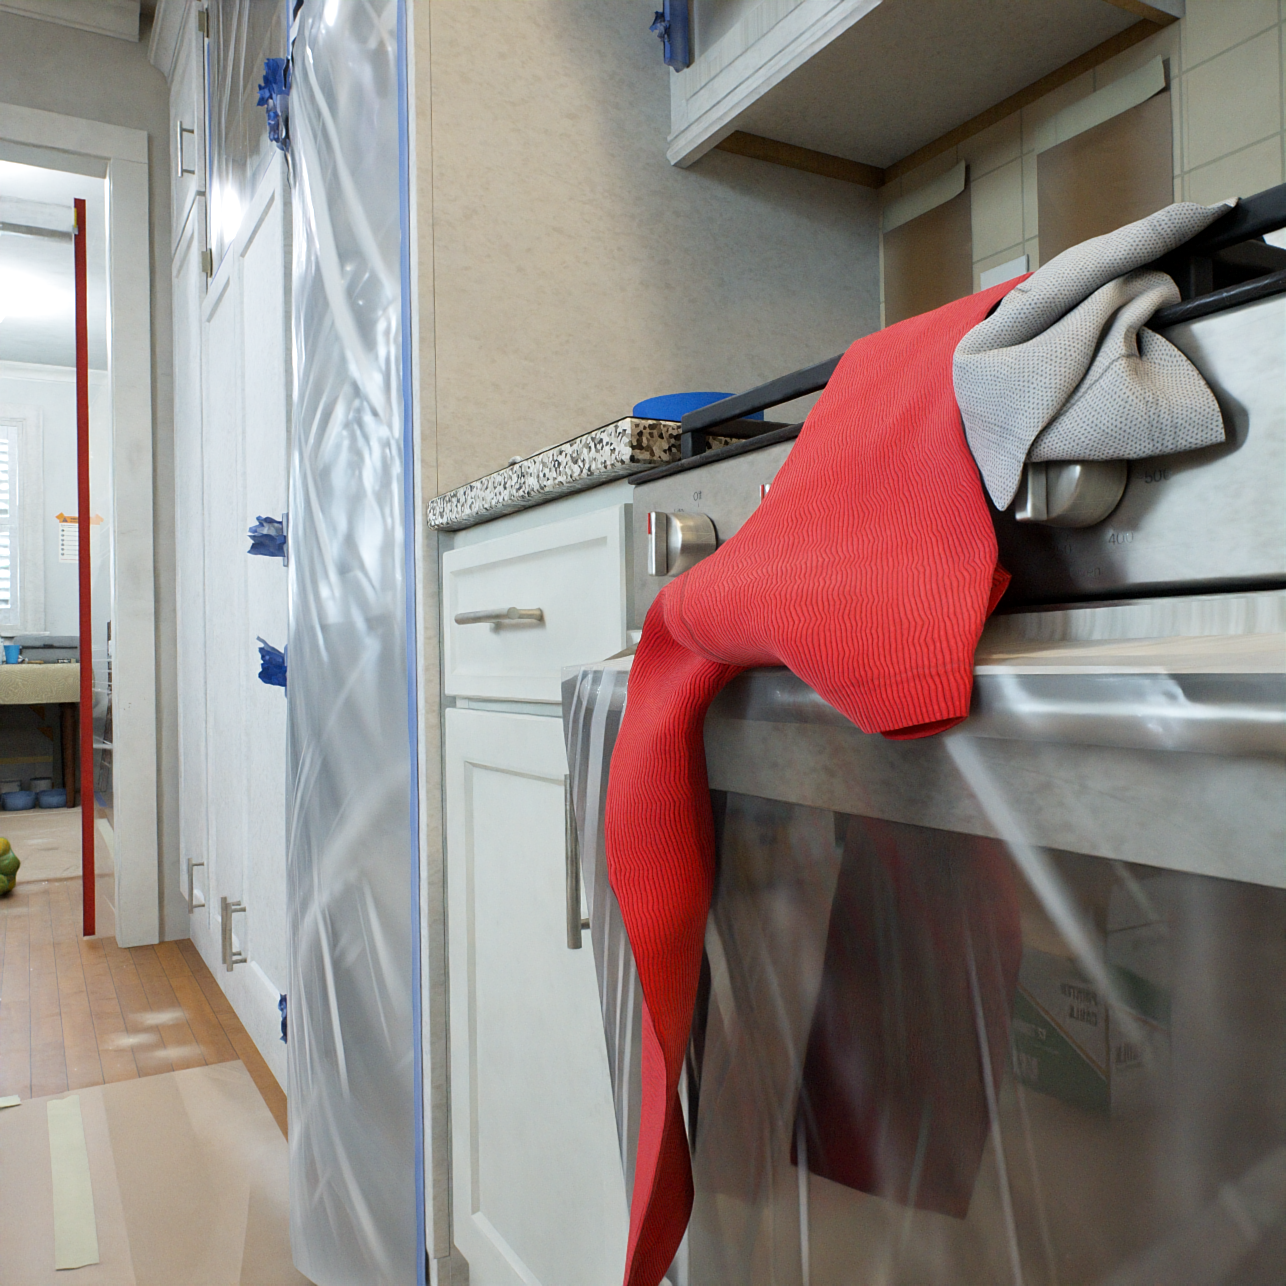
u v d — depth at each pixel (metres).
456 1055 1.130
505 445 1.218
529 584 0.956
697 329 1.344
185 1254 1.385
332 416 1.253
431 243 1.182
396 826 1.212
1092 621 0.428
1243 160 1.042
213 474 2.378
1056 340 0.410
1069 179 1.212
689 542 0.669
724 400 0.732
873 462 0.508
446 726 1.146
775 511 0.540
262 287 1.873
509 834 1.005
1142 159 1.134
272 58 1.723
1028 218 1.265
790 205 1.417
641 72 1.312
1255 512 0.382
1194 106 1.085
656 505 0.743
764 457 0.634
